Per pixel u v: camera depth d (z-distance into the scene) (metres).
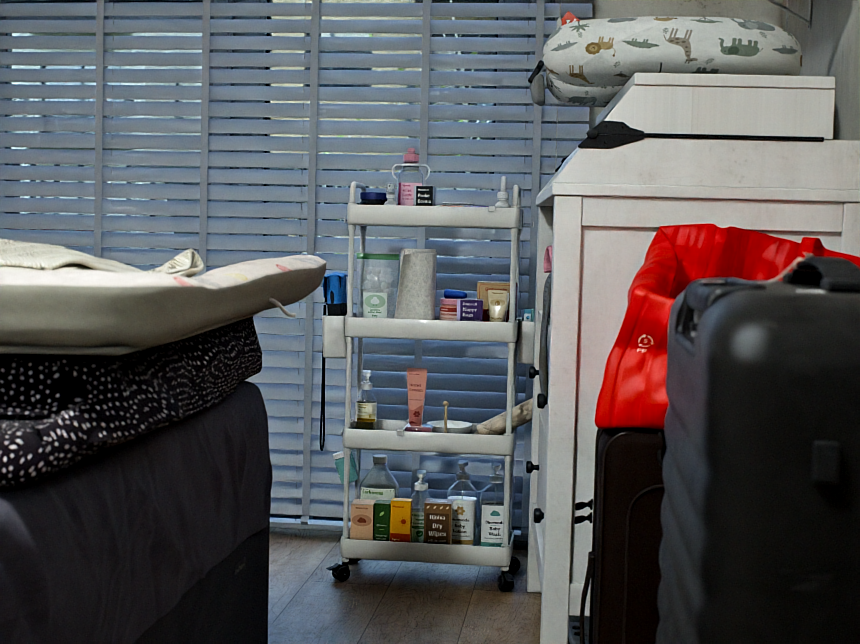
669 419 1.244
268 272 1.751
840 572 0.863
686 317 1.190
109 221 3.276
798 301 0.895
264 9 3.189
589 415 2.076
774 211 2.032
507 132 3.130
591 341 2.068
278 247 3.215
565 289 2.053
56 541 1.204
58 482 1.242
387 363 3.205
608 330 2.066
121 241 3.268
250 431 1.926
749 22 2.135
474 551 2.796
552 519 2.077
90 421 1.226
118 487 1.389
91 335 1.188
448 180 3.158
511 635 2.475
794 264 1.135
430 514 2.817
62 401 1.245
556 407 2.065
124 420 1.271
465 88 3.157
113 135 3.271
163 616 1.556
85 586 1.271
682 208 2.039
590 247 2.059
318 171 3.212
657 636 1.291
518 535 3.168
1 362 1.233
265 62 3.192
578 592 2.086
